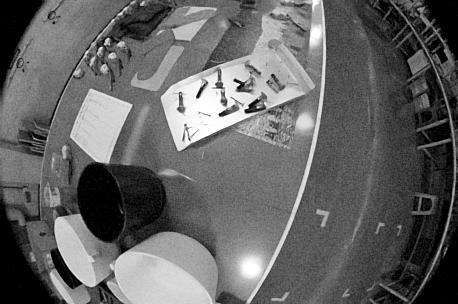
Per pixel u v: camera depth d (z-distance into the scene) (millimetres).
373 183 1086
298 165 342
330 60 1331
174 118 361
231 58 395
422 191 1014
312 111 367
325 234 1021
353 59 1354
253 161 345
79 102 386
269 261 300
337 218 1043
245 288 284
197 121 359
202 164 344
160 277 259
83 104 381
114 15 1431
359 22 1578
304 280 936
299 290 913
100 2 985
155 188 289
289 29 424
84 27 1034
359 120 1202
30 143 654
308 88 347
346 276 905
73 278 136
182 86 377
